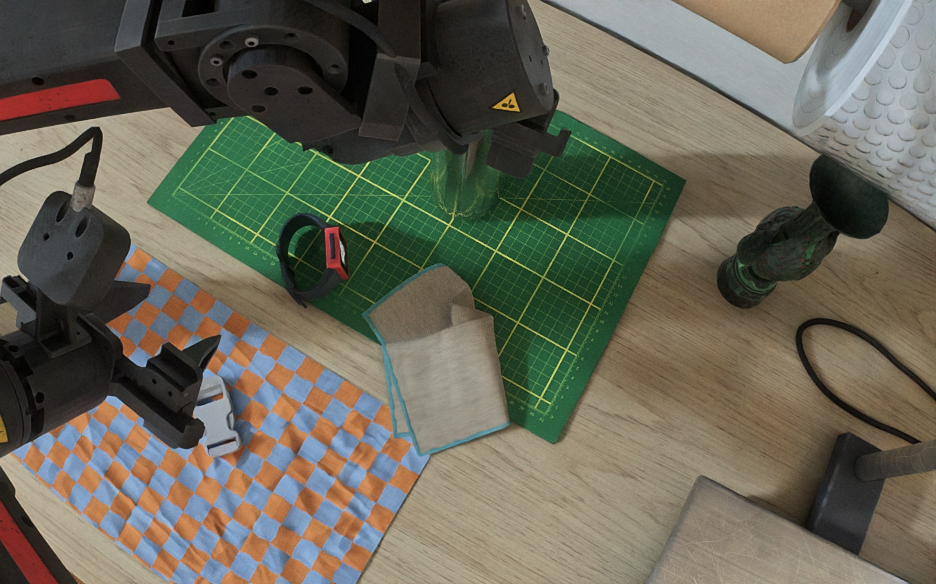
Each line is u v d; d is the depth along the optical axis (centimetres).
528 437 59.0
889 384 62.9
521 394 59.9
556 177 66.9
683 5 38.4
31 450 54.7
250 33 23.2
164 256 61.7
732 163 69.5
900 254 67.8
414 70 26.2
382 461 57.3
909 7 27.3
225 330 59.9
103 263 30.3
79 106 26.5
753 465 59.4
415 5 27.4
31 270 29.7
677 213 67.0
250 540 54.2
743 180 68.9
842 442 57.7
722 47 68.9
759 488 58.8
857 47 32.9
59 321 31.7
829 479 56.5
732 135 70.6
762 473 59.2
